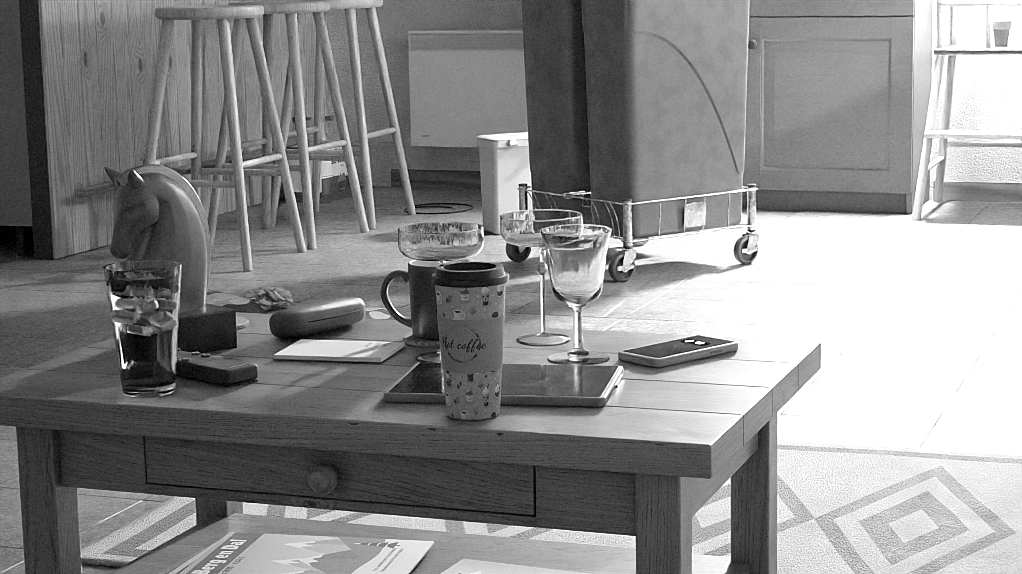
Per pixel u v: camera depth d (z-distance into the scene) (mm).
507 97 7476
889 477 3424
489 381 2120
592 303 5173
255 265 5910
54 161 6056
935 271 5567
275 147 6059
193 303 2530
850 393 4091
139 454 2306
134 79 6471
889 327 4776
